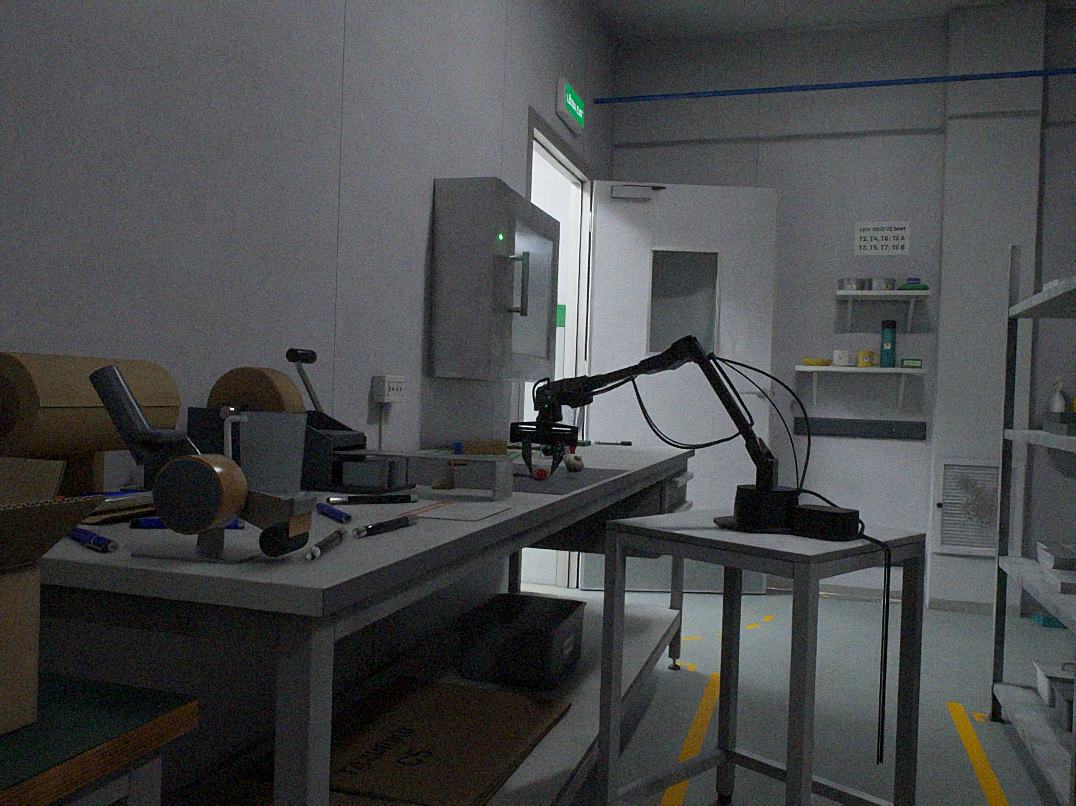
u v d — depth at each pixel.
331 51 2.153
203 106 1.721
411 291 2.621
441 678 2.396
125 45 1.525
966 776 2.419
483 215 2.698
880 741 1.719
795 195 4.692
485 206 2.696
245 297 1.868
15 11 1.317
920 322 4.516
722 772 2.205
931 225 4.500
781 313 4.714
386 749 1.854
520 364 2.967
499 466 1.530
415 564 1.014
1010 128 4.282
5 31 1.303
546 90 3.796
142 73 1.565
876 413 4.578
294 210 2.028
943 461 4.357
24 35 1.334
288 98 1.990
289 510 0.910
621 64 4.962
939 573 4.378
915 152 4.521
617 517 2.904
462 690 2.233
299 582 0.845
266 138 1.917
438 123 2.759
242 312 1.860
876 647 3.669
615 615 1.885
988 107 4.309
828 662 3.434
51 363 1.211
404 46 2.520
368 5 2.316
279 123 1.961
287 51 1.979
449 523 1.249
